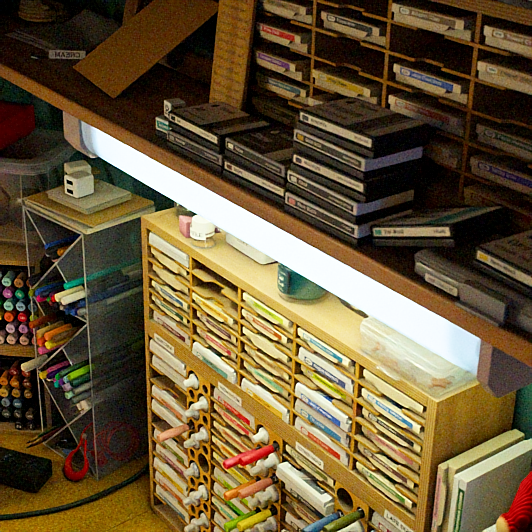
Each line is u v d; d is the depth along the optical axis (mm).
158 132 1138
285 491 1293
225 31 1153
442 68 933
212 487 1451
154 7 1344
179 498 1542
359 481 1159
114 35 1342
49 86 1301
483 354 800
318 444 1211
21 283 1671
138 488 1673
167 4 1335
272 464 1289
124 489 1670
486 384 806
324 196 915
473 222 825
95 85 1308
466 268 813
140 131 1154
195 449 1458
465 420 1062
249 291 1243
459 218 831
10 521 1596
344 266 916
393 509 1121
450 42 1014
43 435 1748
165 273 1406
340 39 1085
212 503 1463
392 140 873
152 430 1557
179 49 1351
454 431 1057
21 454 1691
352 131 878
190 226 1331
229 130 1046
